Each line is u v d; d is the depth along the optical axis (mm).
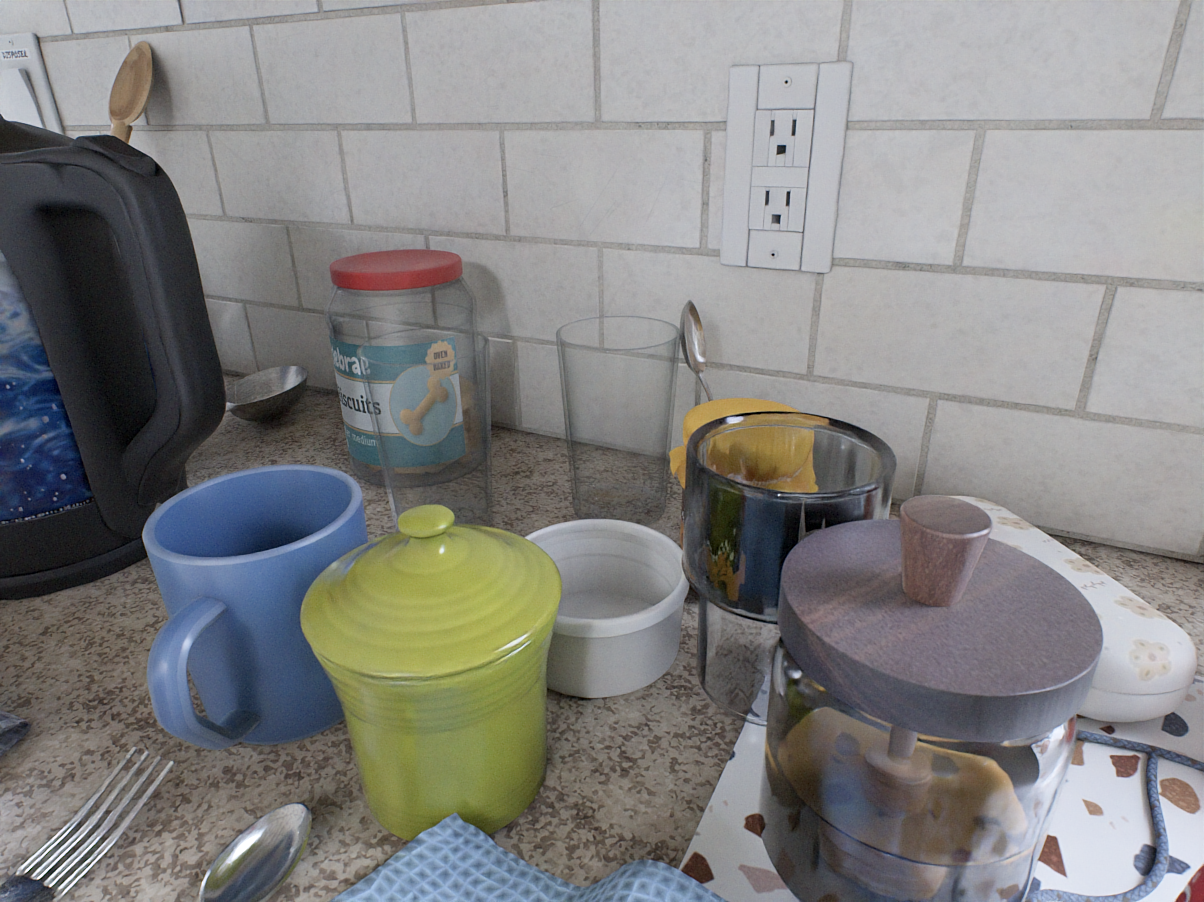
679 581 352
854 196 446
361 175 605
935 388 466
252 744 327
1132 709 310
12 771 316
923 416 476
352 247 638
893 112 421
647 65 472
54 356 385
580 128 509
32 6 705
